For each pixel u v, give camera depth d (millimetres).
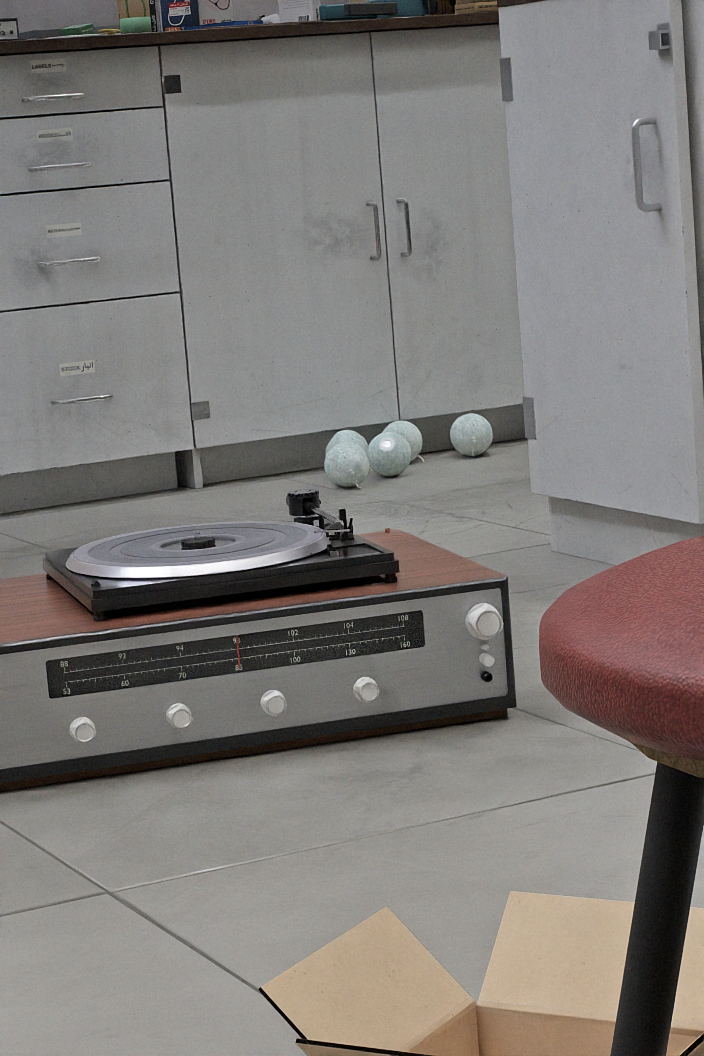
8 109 4380
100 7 4883
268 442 4736
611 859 2176
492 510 4117
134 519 4325
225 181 4575
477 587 2668
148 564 2668
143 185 4506
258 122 4591
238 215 4594
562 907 1543
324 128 4651
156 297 4541
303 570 2670
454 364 4826
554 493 3610
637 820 2287
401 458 4556
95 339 4498
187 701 2597
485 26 4776
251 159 4593
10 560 4000
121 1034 1846
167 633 2582
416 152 4740
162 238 4533
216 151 4561
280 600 2649
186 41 4490
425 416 4811
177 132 4524
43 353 4458
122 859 2293
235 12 5008
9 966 2020
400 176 4731
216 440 4624
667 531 3413
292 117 4620
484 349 4852
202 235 4567
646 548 3466
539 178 3524
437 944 1991
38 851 2340
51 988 1959
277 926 2067
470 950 1970
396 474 4579
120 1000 1919
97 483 4593
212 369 4605
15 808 2500
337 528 2714
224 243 4588
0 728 2545
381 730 2674
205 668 2608
